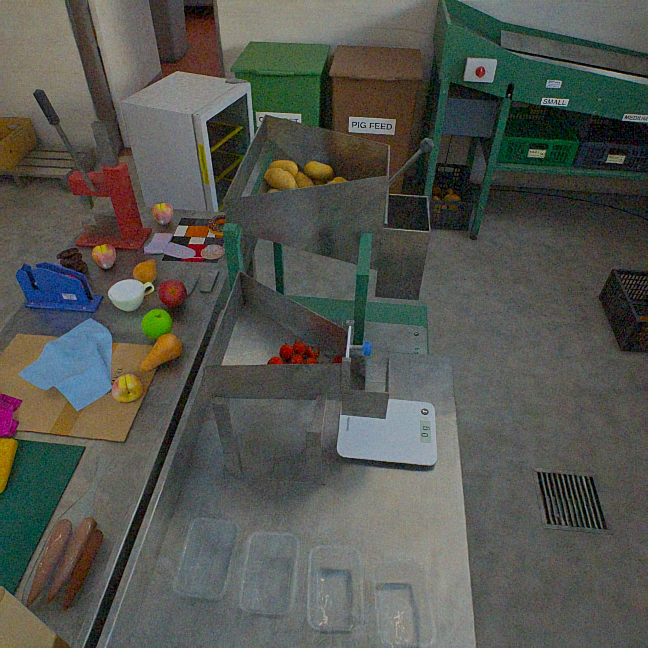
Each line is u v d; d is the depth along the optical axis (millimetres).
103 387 1265
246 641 882
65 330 1424
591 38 2970
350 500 1073
